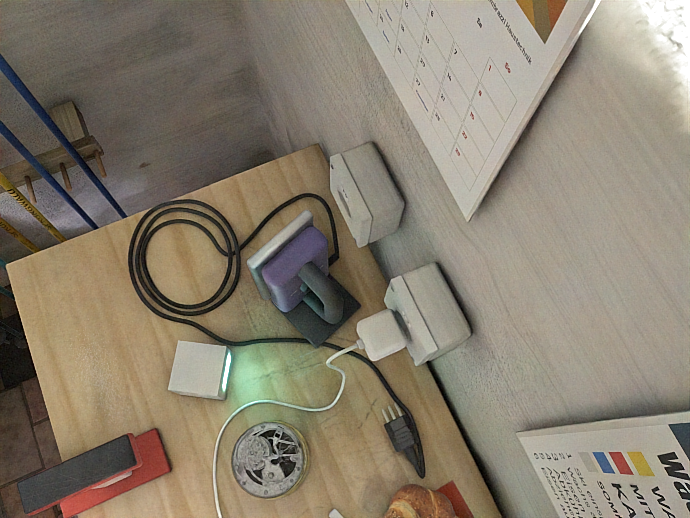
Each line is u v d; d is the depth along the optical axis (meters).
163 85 1.280
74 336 0.833
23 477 1.599
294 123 1.119
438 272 0.596
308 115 0.964
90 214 1.620
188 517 0.762
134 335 0.835
